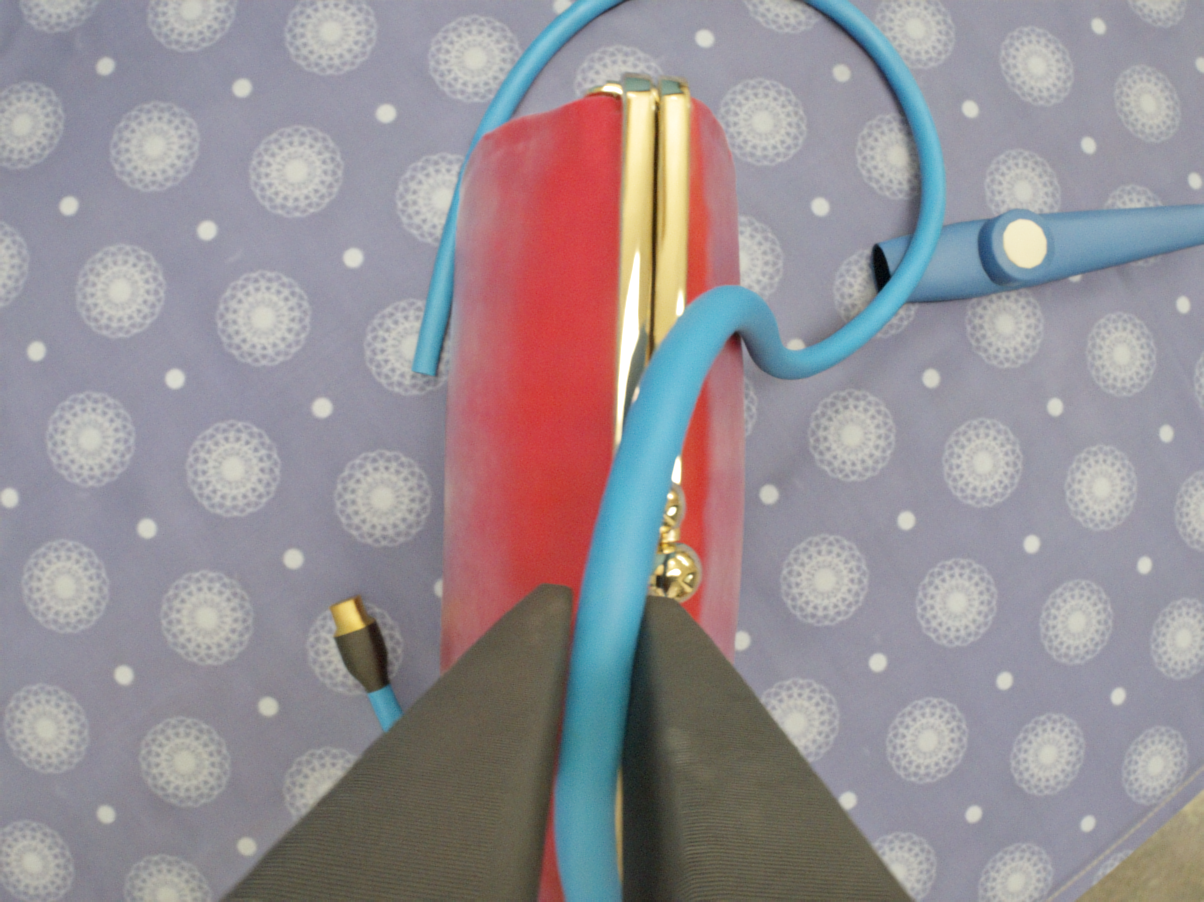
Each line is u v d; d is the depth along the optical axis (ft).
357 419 0.780
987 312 0.830
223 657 0.767
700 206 0.431
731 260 0.497
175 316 0.767
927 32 0.829
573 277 0.437
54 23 0.760
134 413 0.763
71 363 0.759
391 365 0.783
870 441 0.818
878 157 0.823
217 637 0.767
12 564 0.752
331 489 0.777
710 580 0.444
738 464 0.508
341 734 0.775
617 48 0.803
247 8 0.775
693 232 0.428
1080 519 0.836
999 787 0.826
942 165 0.783
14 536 0.752
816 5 0.807
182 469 0.766
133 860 0.757
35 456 0.755
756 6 0.815
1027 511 0.831
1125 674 0.839
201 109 0.771
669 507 0.345
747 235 0.811
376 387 0.782
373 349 0.782
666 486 0.303
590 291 0.428
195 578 0.766
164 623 0.763
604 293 0.424
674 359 0.325
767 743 0.207
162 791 0.760
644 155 0.403
